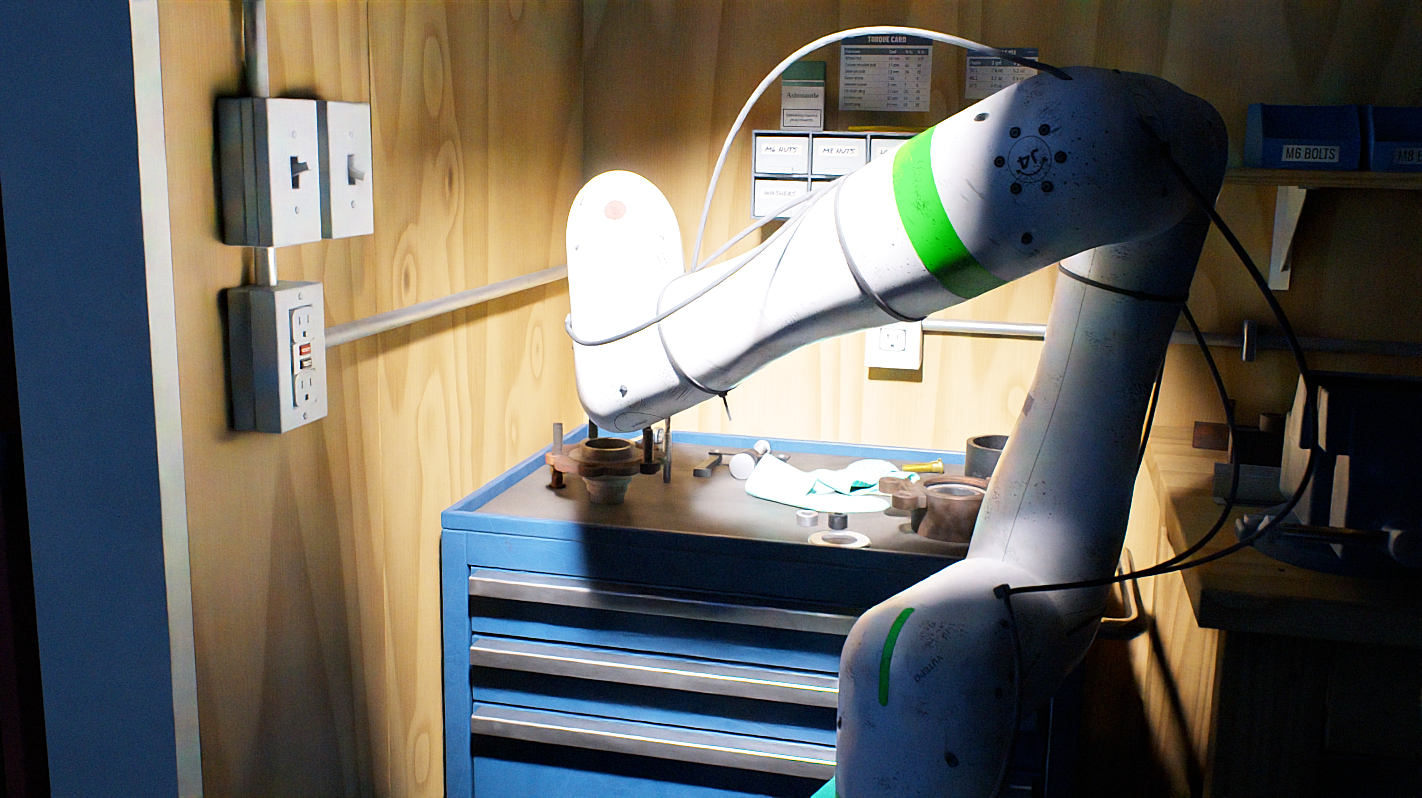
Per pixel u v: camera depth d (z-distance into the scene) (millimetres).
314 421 1192
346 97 1210
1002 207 862
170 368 986
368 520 1303
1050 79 856
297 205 1059
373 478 1307
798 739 1369
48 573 1021
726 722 1384
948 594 1011
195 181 1001
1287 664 1149
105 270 960
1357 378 1128
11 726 1068
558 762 1440
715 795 1403
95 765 1044
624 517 1462
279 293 1042
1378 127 1595
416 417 1392
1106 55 1666
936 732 952
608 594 1361
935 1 1702
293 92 1124
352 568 1277
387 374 1322
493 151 1544
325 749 1249
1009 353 1761
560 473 1575
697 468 1587
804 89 1701
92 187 950
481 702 1453
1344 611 1082
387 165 1295
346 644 1275
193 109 993
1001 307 1752
